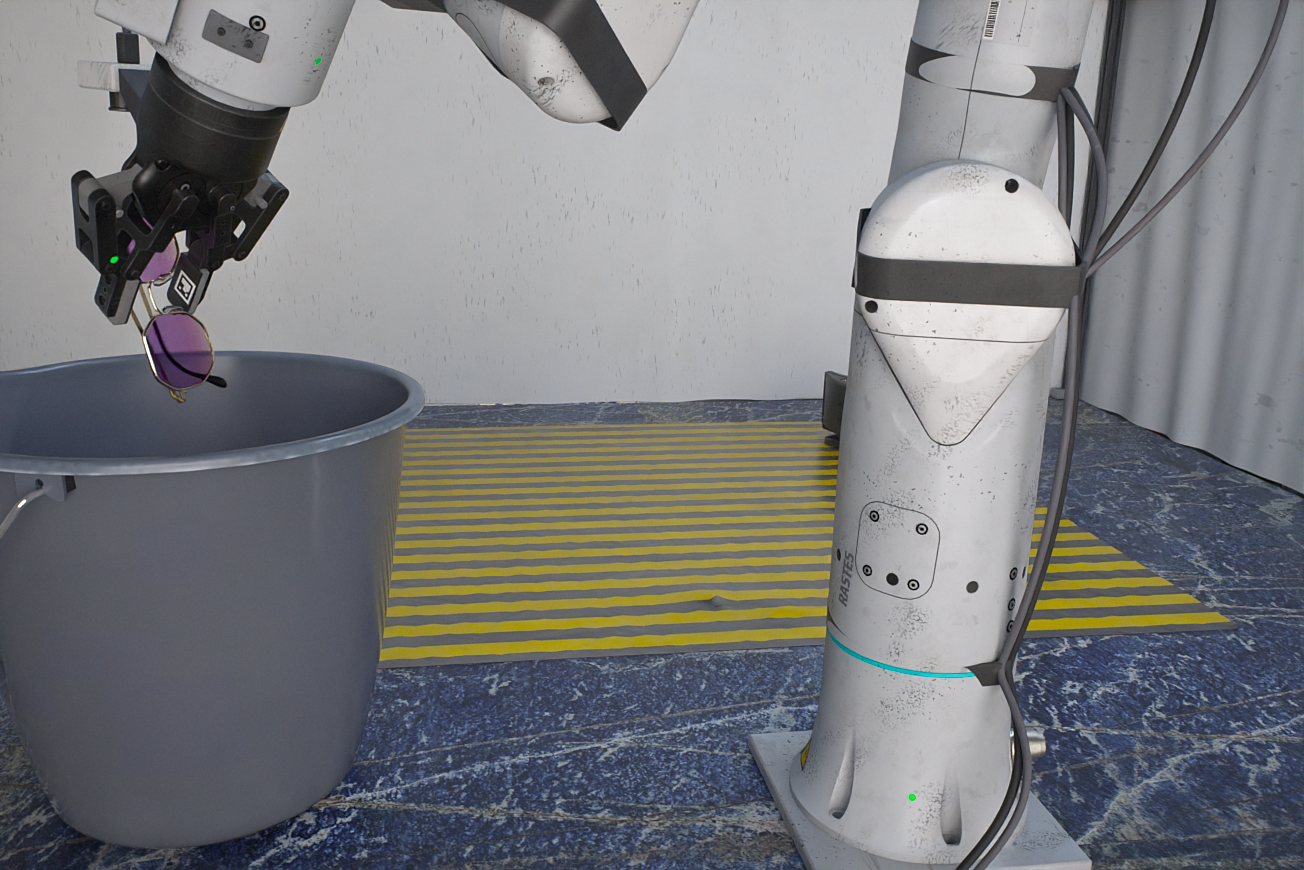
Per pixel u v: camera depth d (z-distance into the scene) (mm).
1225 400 1658
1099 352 1970
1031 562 1236
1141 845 743
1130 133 1877
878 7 1826
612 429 1740
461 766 813
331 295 1800
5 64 1640
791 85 1831
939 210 607
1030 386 646
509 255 1828
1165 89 1777
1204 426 1713
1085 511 1414
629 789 790
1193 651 1030
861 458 683
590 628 1042
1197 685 965
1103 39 1900
